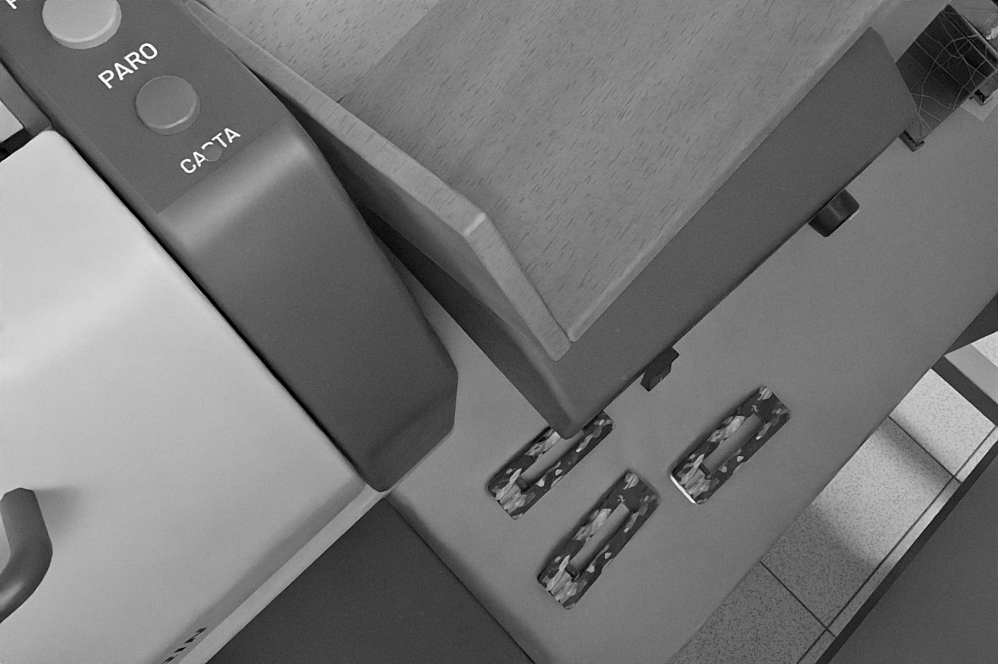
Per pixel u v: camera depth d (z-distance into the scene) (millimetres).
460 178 320
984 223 450
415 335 268
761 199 375
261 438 248
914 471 1324
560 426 373
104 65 220
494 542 387
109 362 212
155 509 236
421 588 359
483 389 409
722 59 298
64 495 218
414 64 360
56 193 208
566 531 390
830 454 407
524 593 381
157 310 214
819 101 383
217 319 226
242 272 224
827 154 386
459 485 394
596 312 275
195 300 219
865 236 444
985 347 1393
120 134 214
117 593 239
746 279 433
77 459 217
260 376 240
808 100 381
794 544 1281
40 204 207
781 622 1245
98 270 205
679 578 386
